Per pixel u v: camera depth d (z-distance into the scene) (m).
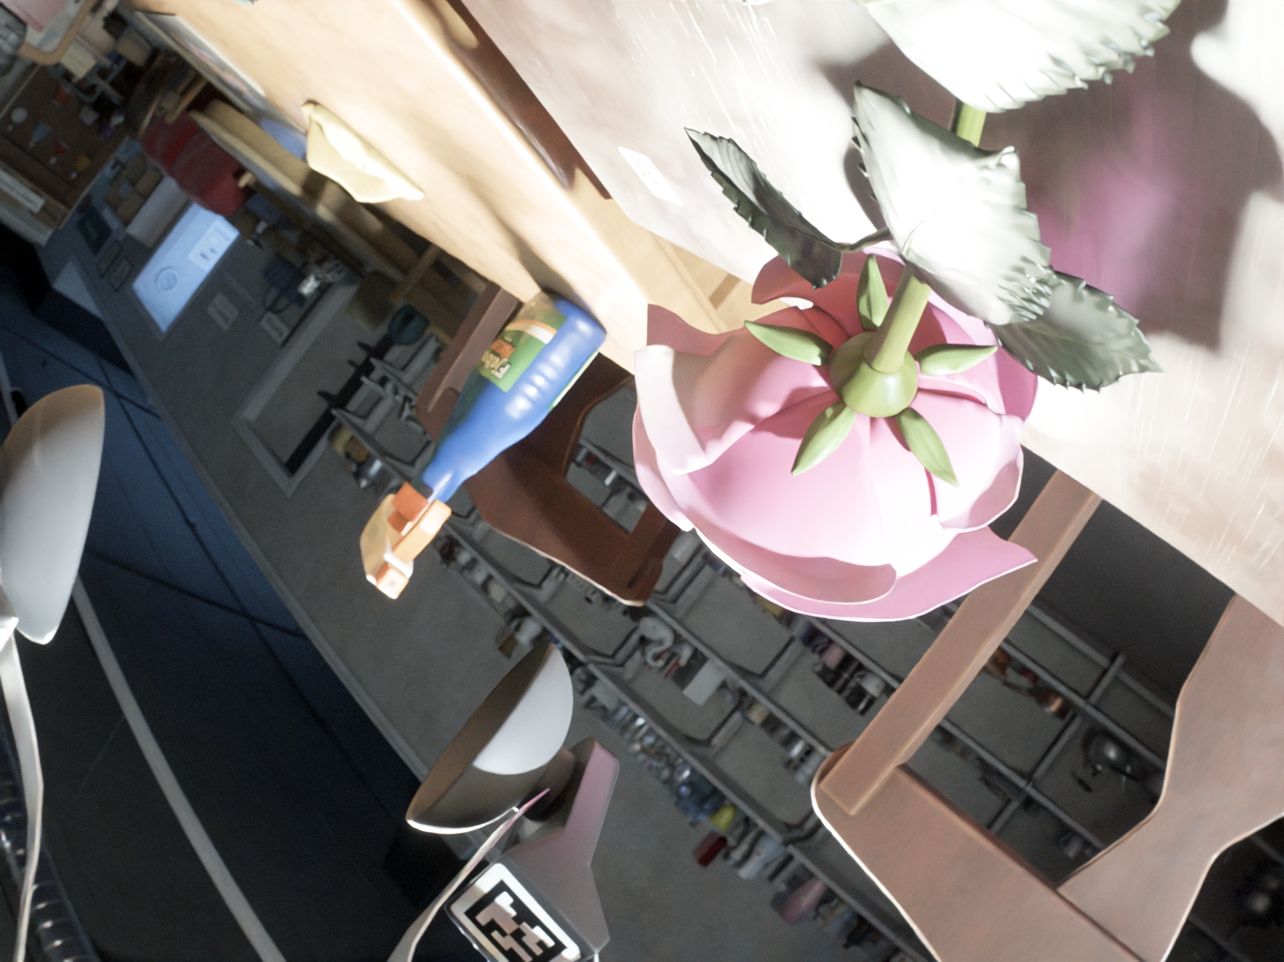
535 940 0.124
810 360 0.192
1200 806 0.441
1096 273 0.165
